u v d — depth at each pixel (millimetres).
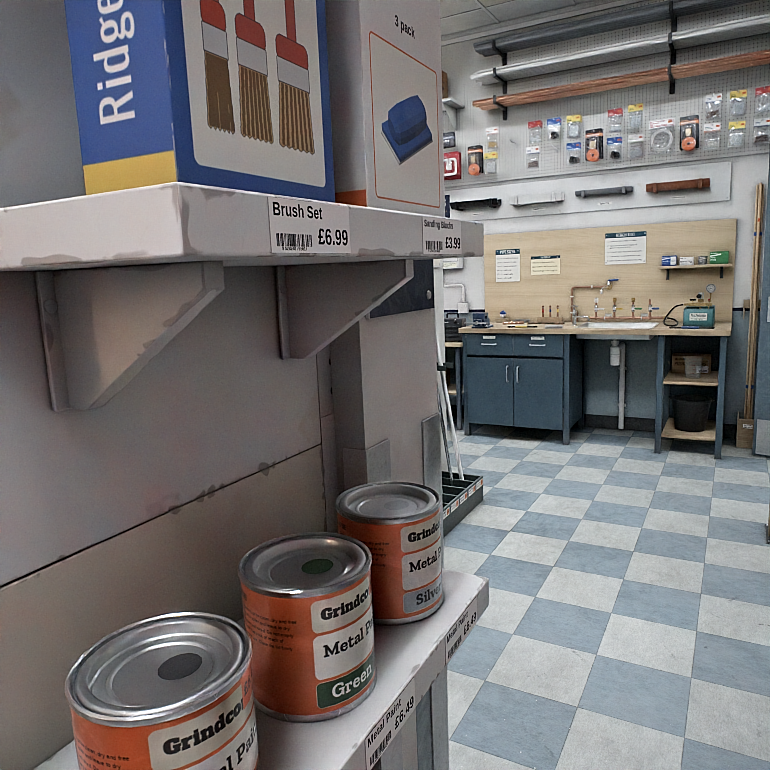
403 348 589
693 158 4560
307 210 264
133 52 227
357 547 379
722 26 4146
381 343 552
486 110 5222
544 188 5110
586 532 3209
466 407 5126
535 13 4914
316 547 395
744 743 1768
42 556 317
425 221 363
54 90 311
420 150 401
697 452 4453
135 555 368
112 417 350
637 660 2161
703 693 1981
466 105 5296
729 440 4711
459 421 5342
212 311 413
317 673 337
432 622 433
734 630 2309
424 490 472
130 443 361
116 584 357
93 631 345
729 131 4426
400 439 592
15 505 304
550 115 4986
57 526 324
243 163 259
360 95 337
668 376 4557
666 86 4566
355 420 535
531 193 5167
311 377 514
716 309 4652
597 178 4904
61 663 329
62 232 234
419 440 628
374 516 426
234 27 251
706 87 4448
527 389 4834
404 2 373
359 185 346
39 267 256
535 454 4570
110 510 351
